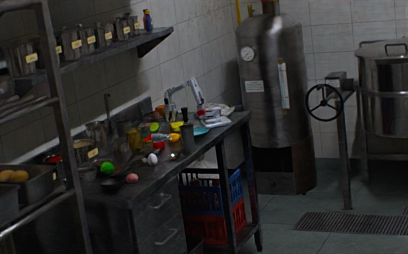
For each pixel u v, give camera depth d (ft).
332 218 15.490
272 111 16.567
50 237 10.666
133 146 11.992
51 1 11.877
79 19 12.560
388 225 14.768
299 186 17.042
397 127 14.872
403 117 14.767
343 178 15.704
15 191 8.973
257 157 18.200
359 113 16.932
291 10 17.648
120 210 9.989
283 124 16.630
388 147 17.600
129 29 12.683
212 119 13.023
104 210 10.105
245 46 16.234
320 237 14.660
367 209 15.714
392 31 16.788
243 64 16.655
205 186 13.297
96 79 13.008
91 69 12.872
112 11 13.478
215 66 17.439
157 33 13.252
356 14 17.022
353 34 17.183
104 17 13.243
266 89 16.459
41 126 11.637
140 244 10.163
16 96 9.791
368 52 15.035
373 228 14.723
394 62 14.459
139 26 13.110
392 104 14.786
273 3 16.788
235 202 13.795
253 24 16.360
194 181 14.180
